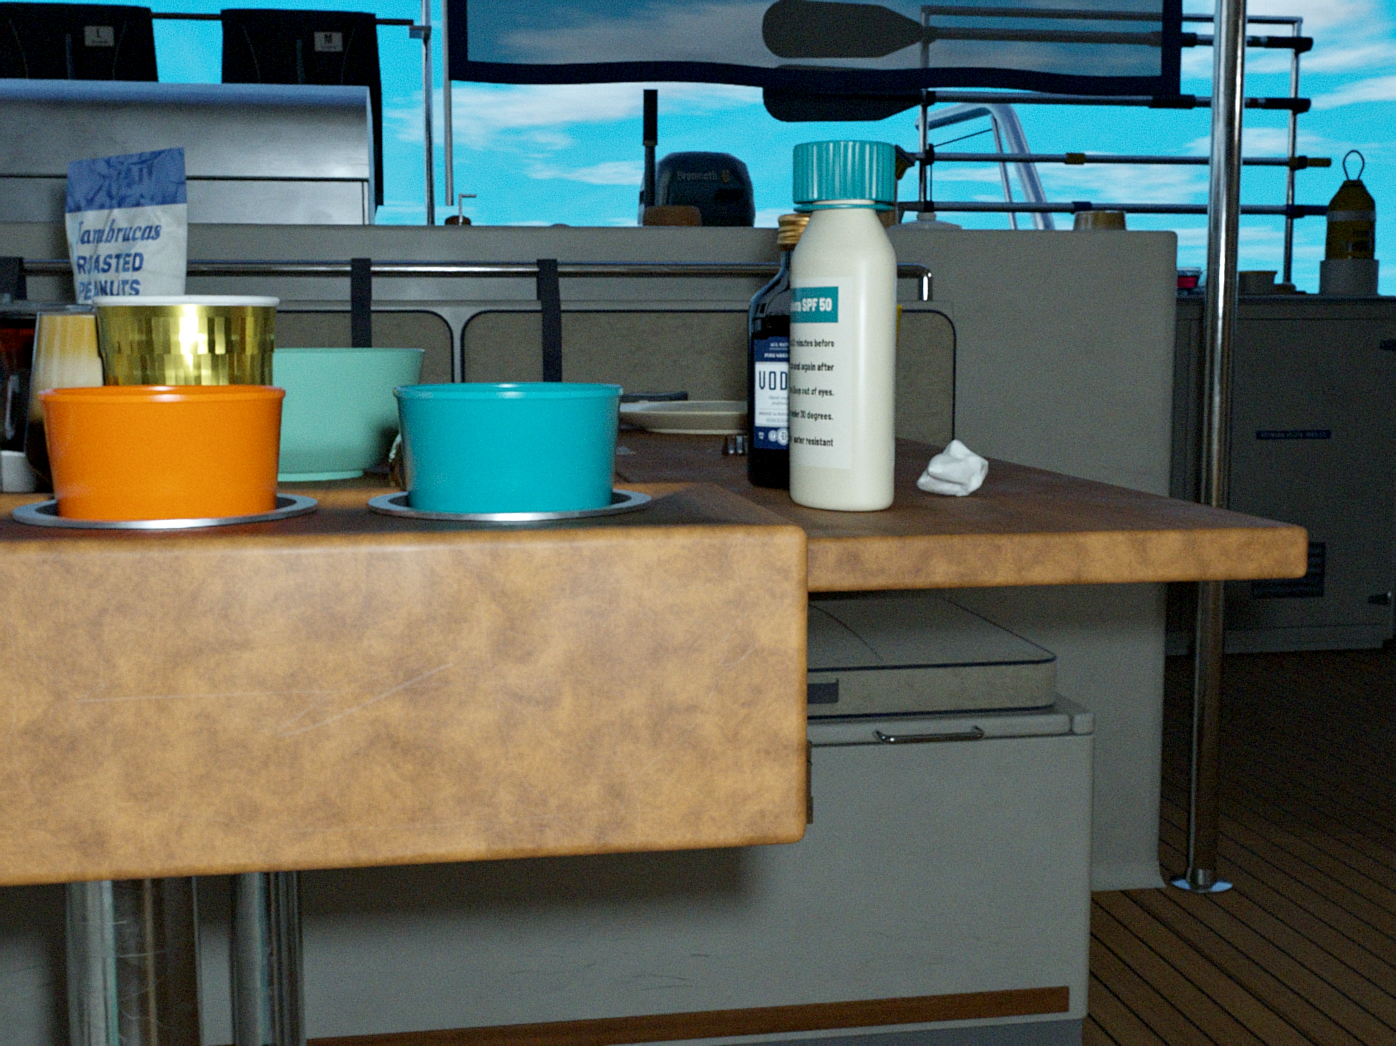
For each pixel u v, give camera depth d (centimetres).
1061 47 235.0
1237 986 212.5
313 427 89.9
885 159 75.7
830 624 199.9
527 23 225.0
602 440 54.5
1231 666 412.6
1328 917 237.2
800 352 77.4
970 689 184.4
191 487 51.5
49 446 52.5
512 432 52.6
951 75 229.5
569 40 225.1
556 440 53.1
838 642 190.7
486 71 224.1
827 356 75.7
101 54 393.1
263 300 70.8
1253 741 337.9
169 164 101.7
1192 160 451.2
